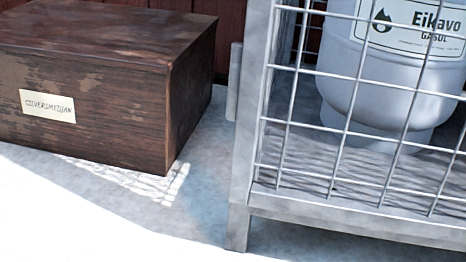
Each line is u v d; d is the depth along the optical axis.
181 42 0.579
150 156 0.567
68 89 0.544
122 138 0.563
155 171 0.580
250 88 0.343
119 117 0.547
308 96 0.659
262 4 0.308
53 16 0.657
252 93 0.345
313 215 0.392
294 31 0.803
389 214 0.377
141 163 0.577
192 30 0.634
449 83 0.462
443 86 0.460
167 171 0.587
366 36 0.312
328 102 0.540
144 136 0.553
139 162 0.577
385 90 0.467
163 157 0.563
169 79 0.520
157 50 0.542
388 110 0.476
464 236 0.369
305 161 0.492
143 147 0.563
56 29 0.595
